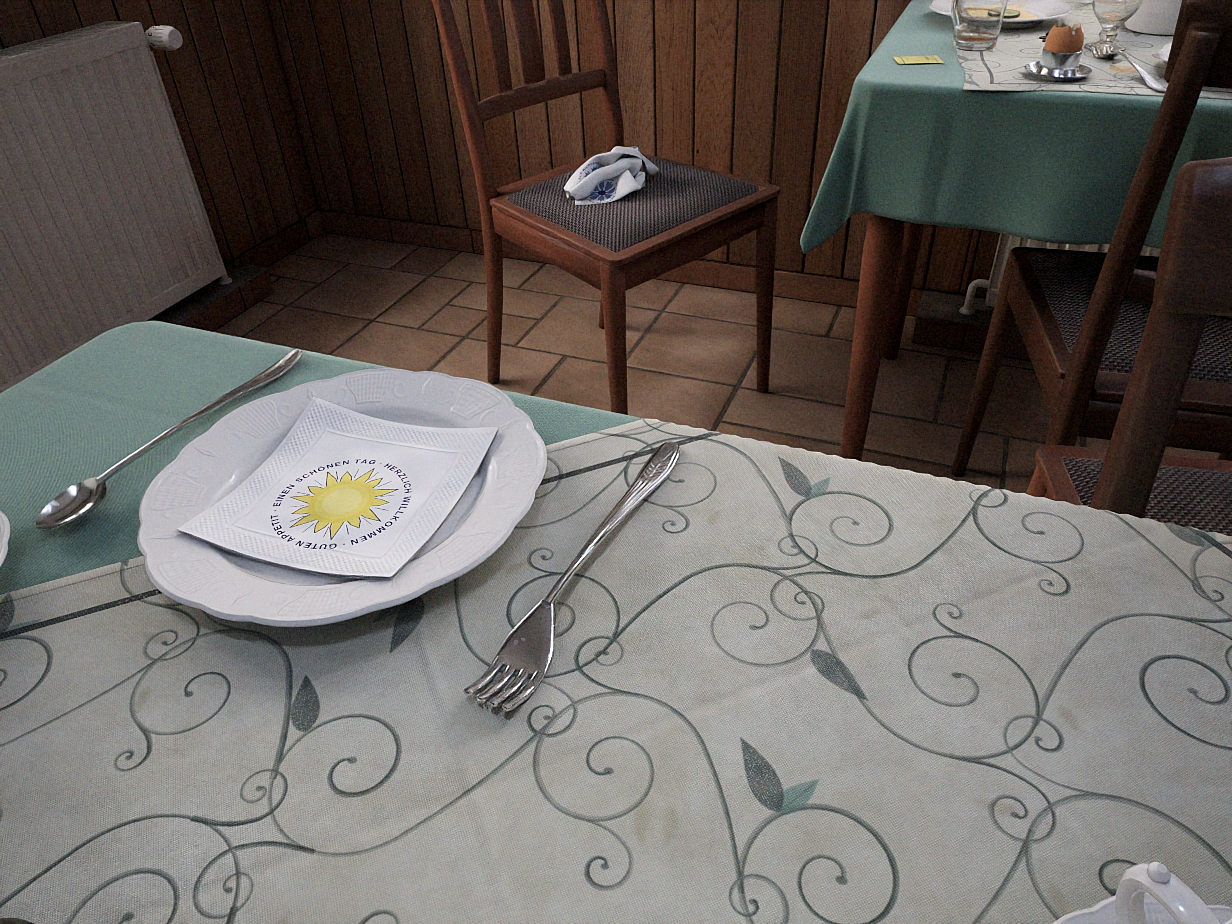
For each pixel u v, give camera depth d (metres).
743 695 0.359
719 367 1.980
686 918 0.289
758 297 1.751
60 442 0.534
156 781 0.339
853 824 0.312
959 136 1.086
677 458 0.485
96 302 1.911
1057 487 0.900
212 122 2.251
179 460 0.476
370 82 2.346
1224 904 0.283
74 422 0.551
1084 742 0.334
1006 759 0.330
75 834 0.322
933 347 2.007
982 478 1.624
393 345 2.132
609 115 1.782
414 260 2.528
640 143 2.144
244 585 0.404
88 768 0.345
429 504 0.454
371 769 0.340
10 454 0.526
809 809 0.318
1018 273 1.301
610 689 0.365
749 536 0.436
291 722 0.359
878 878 0.296
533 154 2.279
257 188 2.439
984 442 1.711
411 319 2.236
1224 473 0.888
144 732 0.358
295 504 0.459
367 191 2.567
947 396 1.845
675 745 0.342
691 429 0.511
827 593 0.403
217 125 2.267
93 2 1.890
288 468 0.485
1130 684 0.354
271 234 2.525
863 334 1.346
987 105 1.056
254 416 0.512
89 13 1.887
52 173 1.759
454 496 0.456
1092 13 1.366
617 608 0.401
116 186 1.893
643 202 1.538
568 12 2.025
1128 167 1.030
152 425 0.544
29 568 0.443
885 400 1.844
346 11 2.249
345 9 2.247
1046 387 1.147
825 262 2.135
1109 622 0.381
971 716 0.346
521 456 0.468
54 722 0.364
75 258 1.844
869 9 1.777
